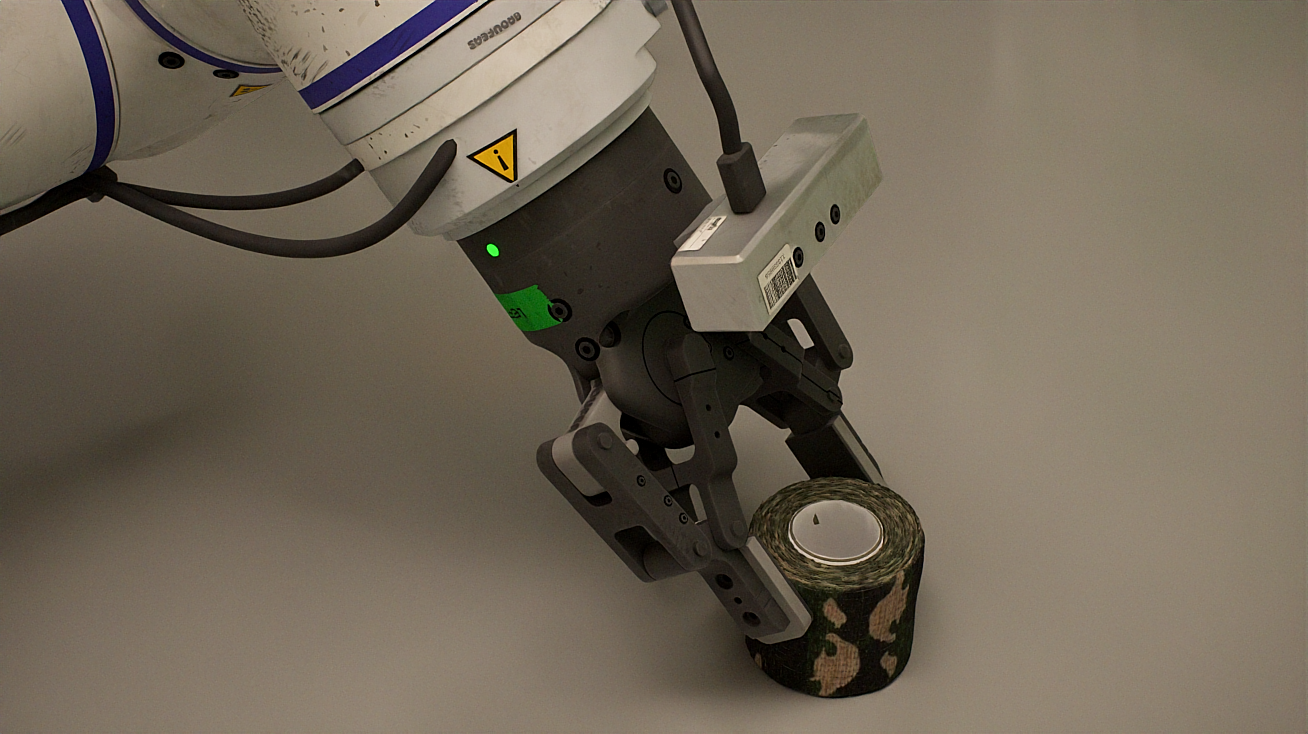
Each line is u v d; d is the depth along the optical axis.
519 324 0.609
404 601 0.685
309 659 0.662
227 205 0.621
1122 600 0.687
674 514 0.590
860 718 0.641
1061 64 1.011
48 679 0.654
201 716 0.641
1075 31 1.041
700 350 0.608
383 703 0.646
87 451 0.752
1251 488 0.736
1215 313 0.829
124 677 0.655
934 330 0.818
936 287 0.844
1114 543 0.711
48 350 0.805
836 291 0.842
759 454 0.752
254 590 0.689
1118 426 0.766
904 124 0.959
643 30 0.595
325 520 0.720
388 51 0.551
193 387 0.785
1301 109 0.973
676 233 0.589
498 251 0.589
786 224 0.555
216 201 0.623
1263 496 0.732
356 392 0.783
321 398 0.779
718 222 0.558
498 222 0.582
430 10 0.547
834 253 0.866
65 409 0.773
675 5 0.548
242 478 0.739
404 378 0.790
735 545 0.605
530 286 0.591
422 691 0.650
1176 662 0.662
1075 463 0.748
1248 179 0.918
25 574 0.696
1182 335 0.816
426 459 0.748
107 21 0.608
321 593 0.688
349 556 0.704
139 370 0.794
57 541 0.710
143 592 0.688
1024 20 1.051
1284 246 0.872
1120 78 0.999
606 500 0.590
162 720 0.639
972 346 0.809
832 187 0.578
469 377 0.791
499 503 0.728
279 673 0.657
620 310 0.587
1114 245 0.872
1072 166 0.927
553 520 0.720
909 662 0.662
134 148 0.653
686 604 0.684
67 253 0.864
